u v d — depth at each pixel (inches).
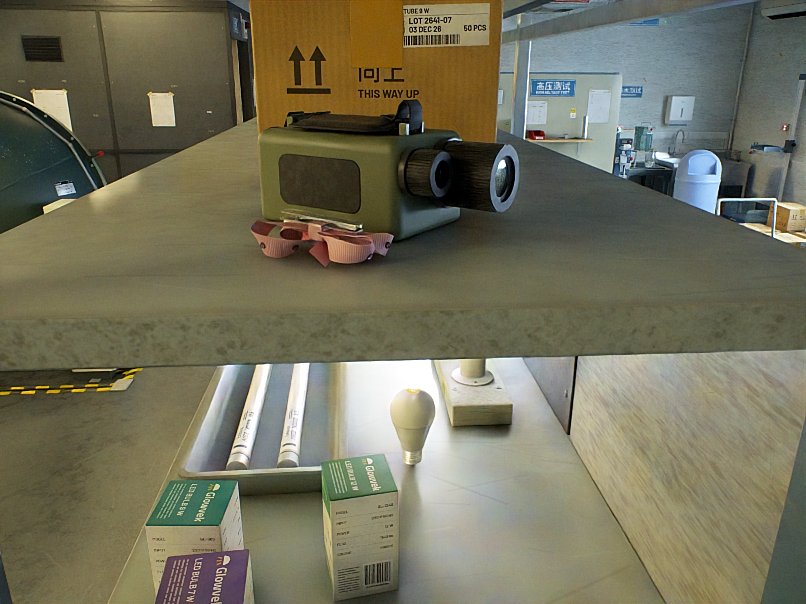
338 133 17.30
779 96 285.39
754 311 12.73
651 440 25.78
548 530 28.60
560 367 36.78
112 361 12.05
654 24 254.01
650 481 25.94
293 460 31.73
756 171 302.80
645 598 24.93
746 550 19.53
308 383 41.60
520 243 16.96
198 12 228.37
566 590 25.29
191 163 31.22
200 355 12.14
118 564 100.25
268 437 35.43
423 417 31.38
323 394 40.19
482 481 32.00
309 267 14.76
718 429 20.93
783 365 17.66
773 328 12.89
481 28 22.16
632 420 27.54
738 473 19.87
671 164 300.97
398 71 22.50
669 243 17.06
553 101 235.04
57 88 233.01
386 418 37.76
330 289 13.28
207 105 238.81
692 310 12.62
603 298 12.86
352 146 16.77
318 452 34.06
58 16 225.42
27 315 11.76
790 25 277.32
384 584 24.99
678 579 23.78
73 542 104.86
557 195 23.67
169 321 11.88
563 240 17.30
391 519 24.07
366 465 25.20
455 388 38.25
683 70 308.92
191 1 226.70
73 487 118.68
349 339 12.27
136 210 20.65
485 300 12.70
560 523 29.05
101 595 94.31
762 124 297.67
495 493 31.09
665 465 24.63
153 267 14.68
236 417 37.45
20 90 232.29
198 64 233.96
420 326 12.29
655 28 301.62
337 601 24.69
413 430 31.60
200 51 232.59
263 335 12.11
